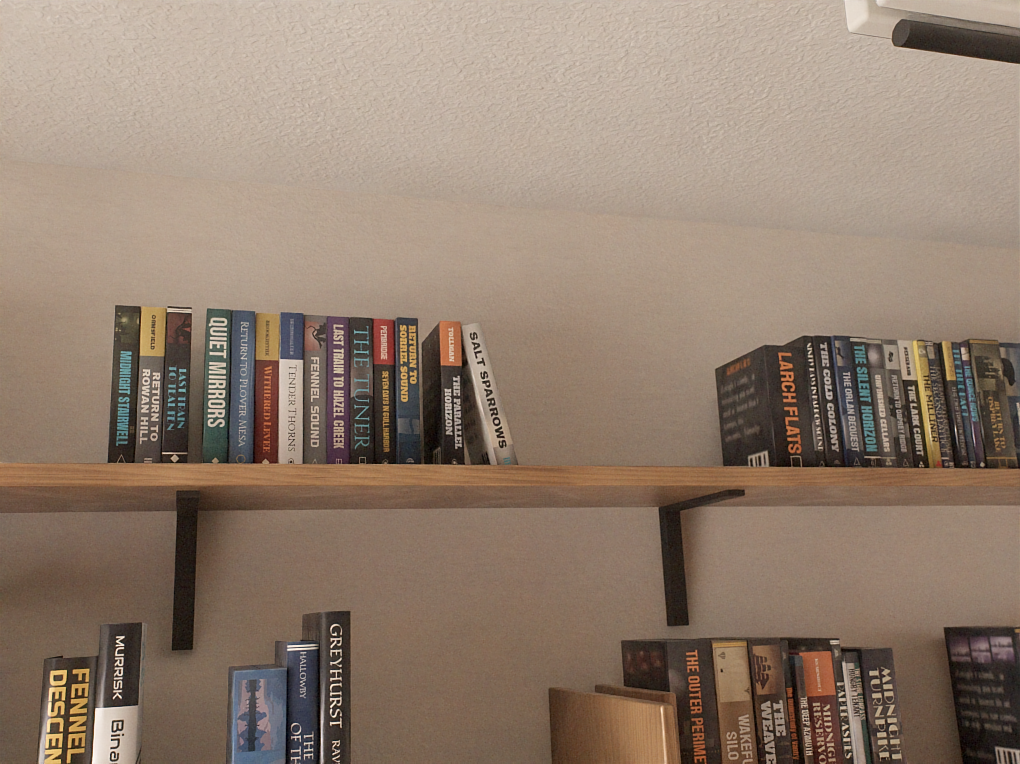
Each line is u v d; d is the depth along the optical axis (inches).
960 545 62.71
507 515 54.31
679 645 48.53
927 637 60.51
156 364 44.65
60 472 39.56
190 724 47.38
